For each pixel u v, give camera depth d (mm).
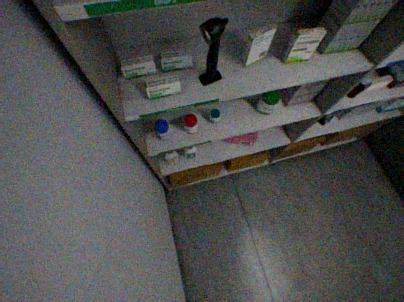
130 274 463
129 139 779
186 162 1183
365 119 1347
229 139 1203
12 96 234
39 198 238
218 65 644
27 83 265
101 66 454
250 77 630
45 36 339
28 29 296
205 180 1582
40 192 242
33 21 314
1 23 244
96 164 420
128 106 572
